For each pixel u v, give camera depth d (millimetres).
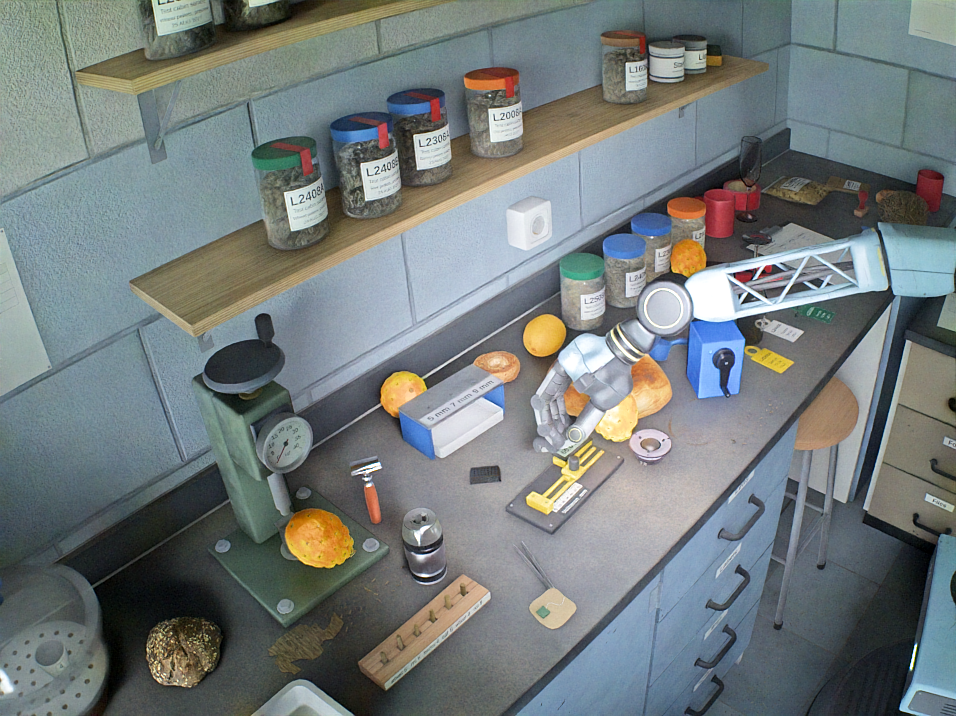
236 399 1016
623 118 1463
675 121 1954
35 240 940
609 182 1829
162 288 1029
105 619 1090
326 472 1349
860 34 2131
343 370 1428
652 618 1267
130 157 1004
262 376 969
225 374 979
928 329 1848
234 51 854
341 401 1423
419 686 985
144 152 1017
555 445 1207
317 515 1104
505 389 1509
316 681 997
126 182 1013
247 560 1163
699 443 1337
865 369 2030
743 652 1988
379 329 1459
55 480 1067
